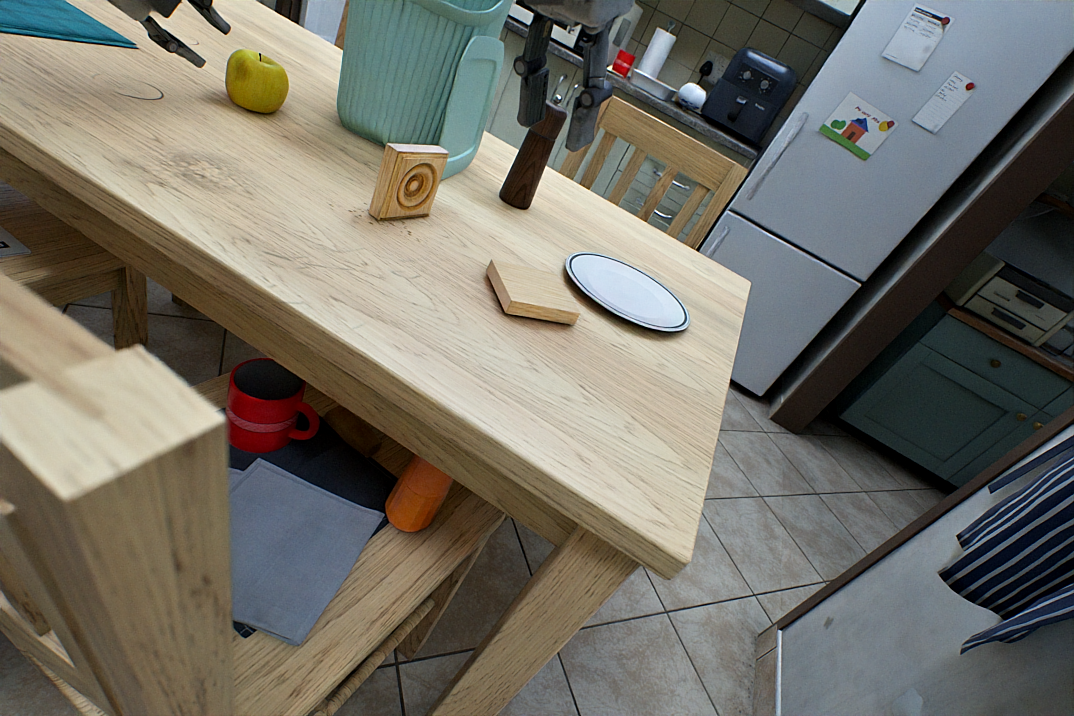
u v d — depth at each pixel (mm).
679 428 544
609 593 471
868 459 2447
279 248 502
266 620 512
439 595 847
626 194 2382
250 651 494
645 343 669
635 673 1135
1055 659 688
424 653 992
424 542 657
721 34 2463
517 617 532
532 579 557
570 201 1030
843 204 1974
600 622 1198
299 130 748
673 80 2609
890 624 982
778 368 2313
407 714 904
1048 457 877
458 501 727
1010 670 732
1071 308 2056
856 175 1923
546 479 416
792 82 2136
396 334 472
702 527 1596
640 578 1344
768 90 2145
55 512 119
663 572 412
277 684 482
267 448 656
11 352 126
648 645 1202
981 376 2226
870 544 1899
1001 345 2141
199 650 207
